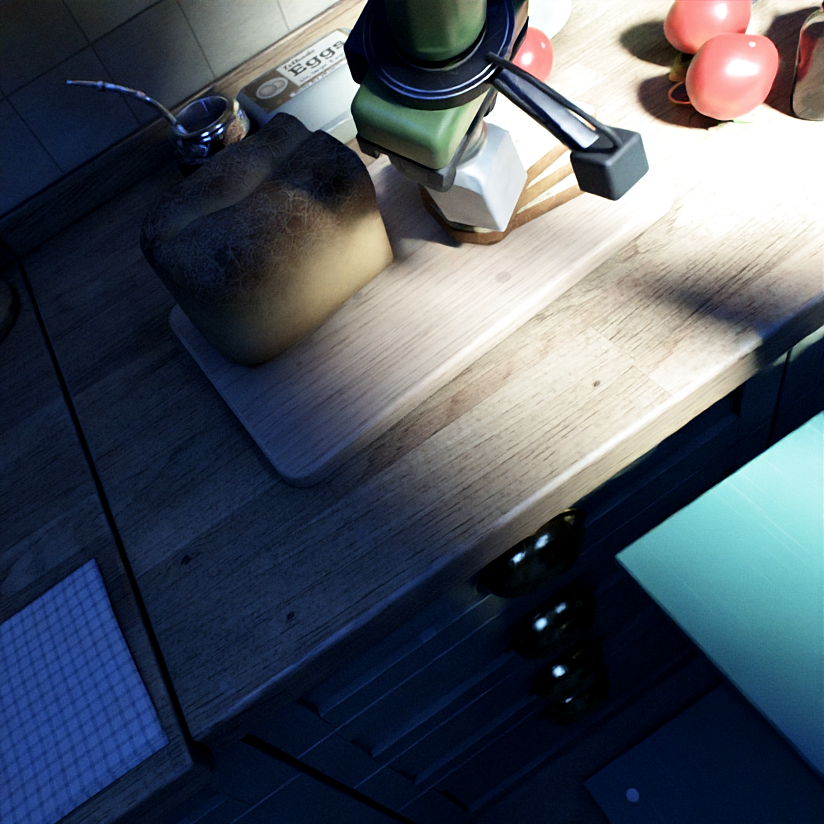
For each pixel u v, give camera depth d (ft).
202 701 1.421
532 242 1.766
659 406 1.462
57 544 1.795
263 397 1.766
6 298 2.480
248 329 1.682
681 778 3.463
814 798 3.254
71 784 1.399
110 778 1.387
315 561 1.519
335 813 2.339
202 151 2.133
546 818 3.590
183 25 2.498
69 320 2.354
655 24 2.219
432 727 2.283
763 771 3.373
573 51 2.282
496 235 1.784
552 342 1.644
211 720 1.392
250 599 1.519
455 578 1.479
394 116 1.134
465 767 2.737
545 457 1.480
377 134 1.184
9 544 1.851
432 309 1.747
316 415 1.674
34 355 2.305
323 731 1.898
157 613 1.577
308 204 1.561
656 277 1.653
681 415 1.509
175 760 1.369
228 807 1.903
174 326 2.051
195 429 1.867
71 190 2.639
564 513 1.756
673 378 1.487
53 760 1.444
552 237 1.753
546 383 1.585
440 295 1.766
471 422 1.591
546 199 1.779
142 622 1.582
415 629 1.844
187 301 1.626
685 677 3.744
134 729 1.423
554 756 3.314
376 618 1.423
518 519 1.450
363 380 1.689
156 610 1.582
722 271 1.601
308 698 1.797
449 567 1.437
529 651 2.117
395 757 2.302
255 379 1.813
